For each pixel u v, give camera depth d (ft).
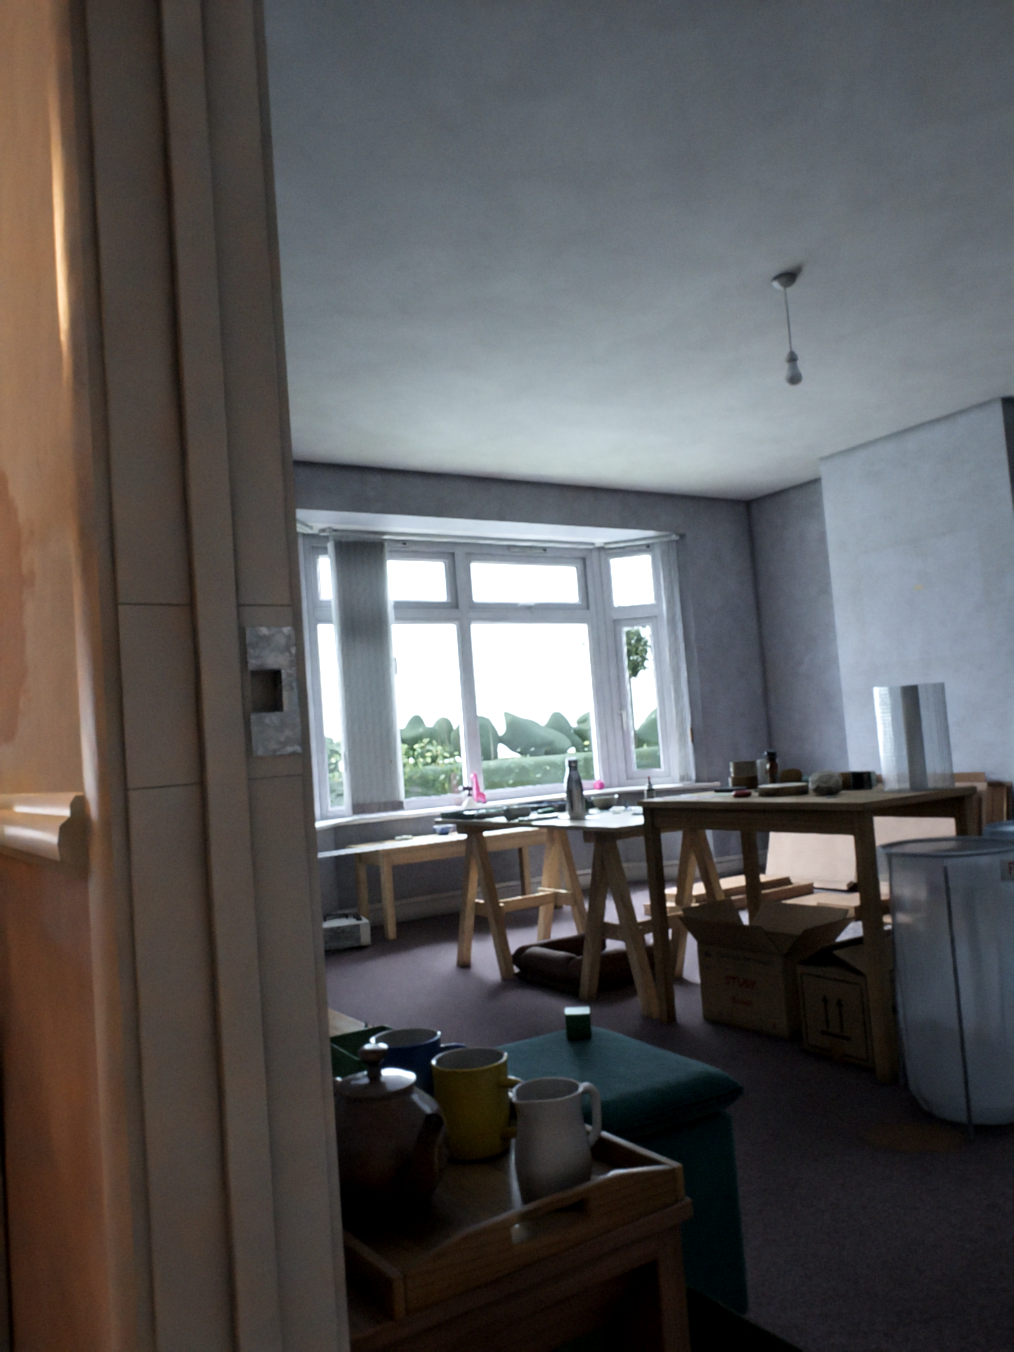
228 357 2.418
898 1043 8.598
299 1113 2.340
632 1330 3.333
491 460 18.218
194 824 2.274
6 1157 3.708
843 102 8.412
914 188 9.880
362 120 8.164
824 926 10.155
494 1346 3.005
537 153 8.808
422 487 18.592
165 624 2.281
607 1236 3.036
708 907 11.478
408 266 10.684
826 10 7.304
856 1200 6.668
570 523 20.336
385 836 18.974
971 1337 5.124
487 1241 2.818
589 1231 3.006
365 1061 3.250
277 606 2.426
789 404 16.308
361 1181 3.049
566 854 14.868
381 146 8.534
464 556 20.936
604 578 22.706
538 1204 2.927
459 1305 2.759
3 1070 3.707
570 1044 5.976
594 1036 6.082
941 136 9.020
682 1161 5.118
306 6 6.881
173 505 2.316
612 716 22.518
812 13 7.324
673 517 21.839
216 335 2.366
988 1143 7.384
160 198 2.366
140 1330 2.137
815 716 21.702
